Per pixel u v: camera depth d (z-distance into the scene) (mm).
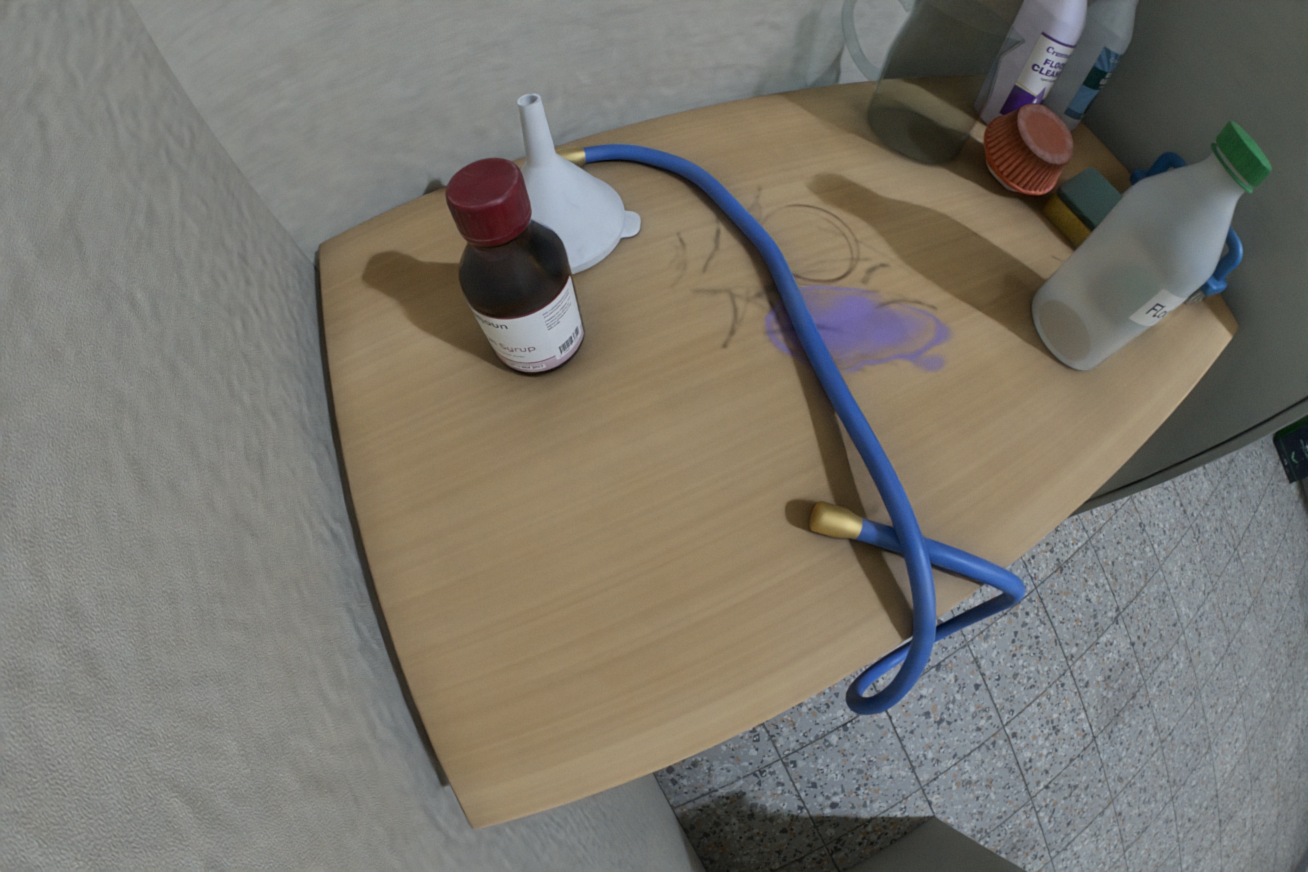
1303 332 241
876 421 273
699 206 328
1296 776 585
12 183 59
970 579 240
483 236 184
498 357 285
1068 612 1001
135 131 131
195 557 135
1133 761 821
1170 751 809
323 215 318
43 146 71
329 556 237
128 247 130
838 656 227
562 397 276
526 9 254
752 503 256
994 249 324
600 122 367
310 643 185
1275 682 806
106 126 109
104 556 90
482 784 201
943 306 303
